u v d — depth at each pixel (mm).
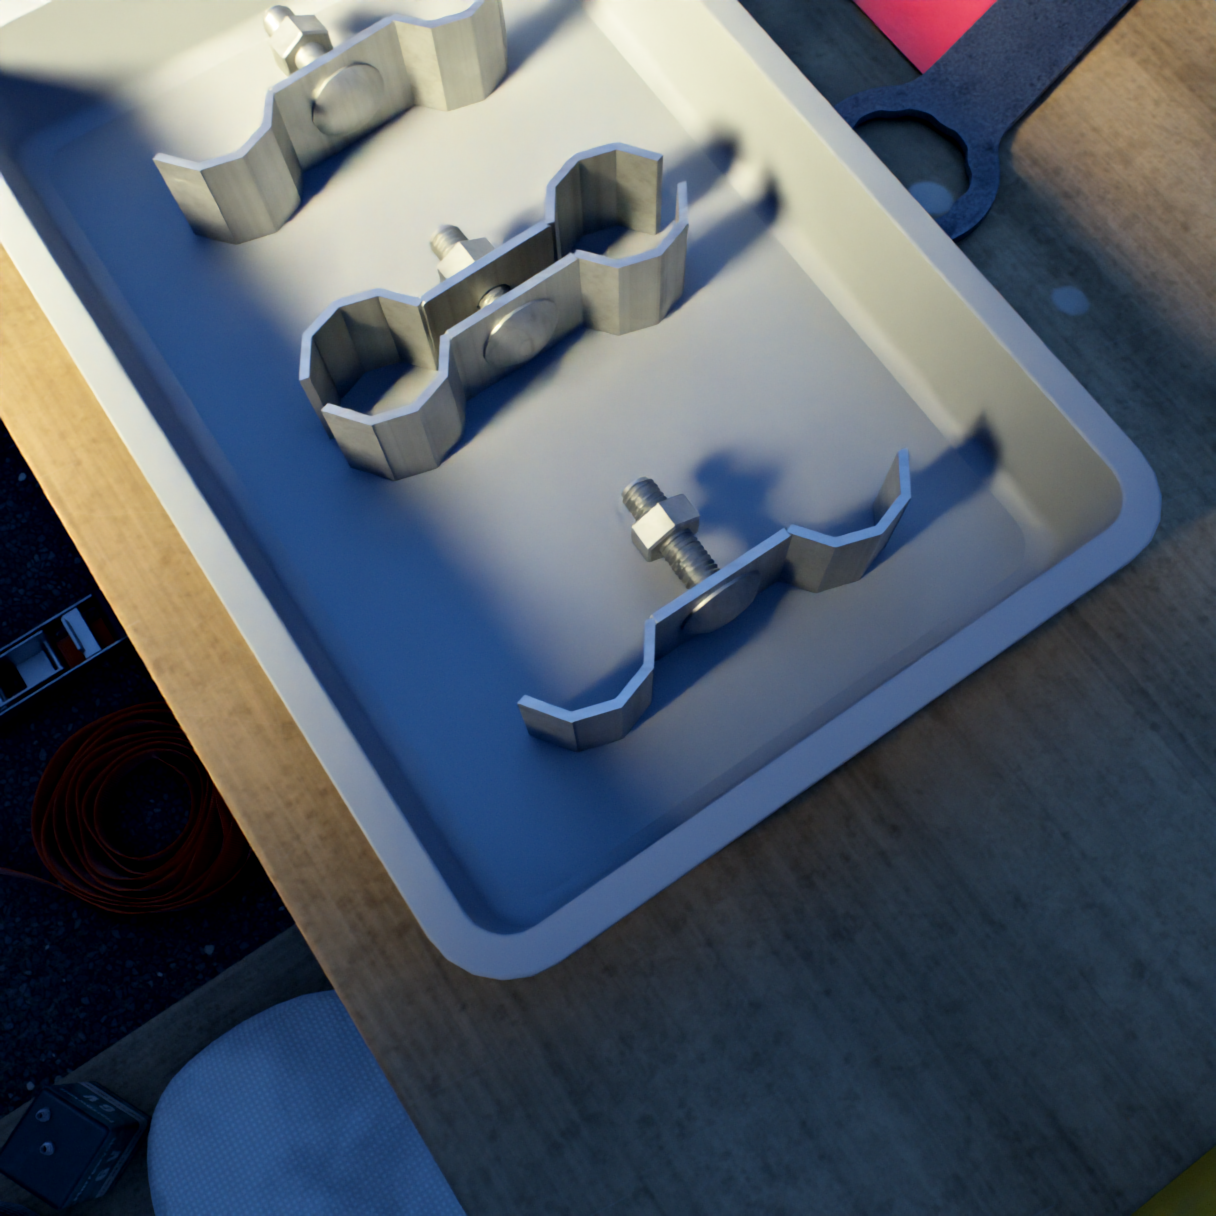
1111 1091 350
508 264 392
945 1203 342
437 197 440
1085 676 388
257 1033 972
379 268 431
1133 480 355
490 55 439
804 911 366
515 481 405
